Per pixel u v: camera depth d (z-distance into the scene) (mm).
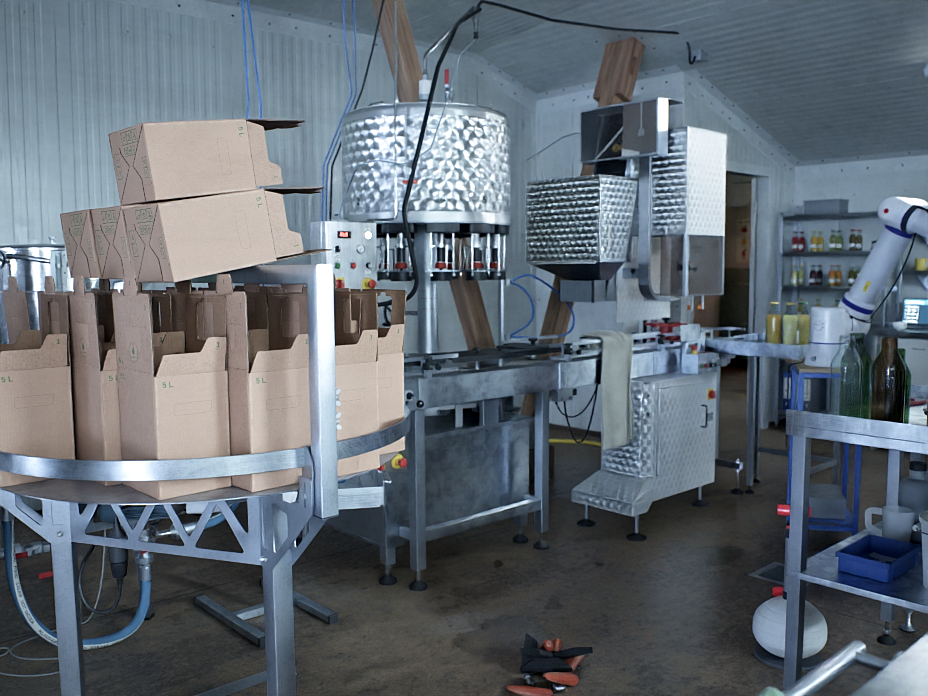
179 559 4000
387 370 2108
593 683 2779
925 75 5221
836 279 6854
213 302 1807
